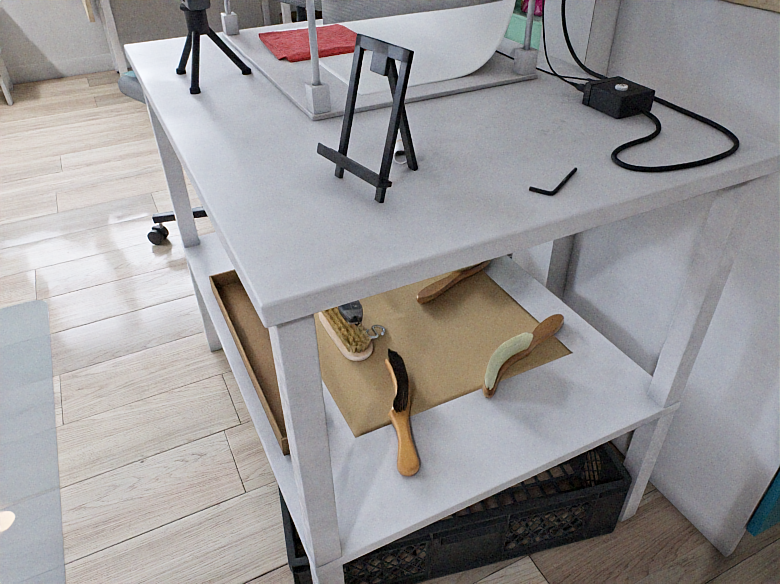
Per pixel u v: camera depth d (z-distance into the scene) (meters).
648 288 1.084
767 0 0.760
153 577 1.086
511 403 0.979
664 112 0.817
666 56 0.918
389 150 0.600
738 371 0.958
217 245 1.379
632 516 1.166
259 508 1.194
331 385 1.018
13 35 3.247
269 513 1.185
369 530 0.804
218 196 0.647
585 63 1.005
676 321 0.890
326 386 1.017
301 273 0.529
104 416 1.394
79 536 1.153
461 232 0.579
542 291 1.218
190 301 1.738
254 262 0.544
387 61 0.585
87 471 1.272
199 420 1.379
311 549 0.748
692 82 0.891
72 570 1.099
